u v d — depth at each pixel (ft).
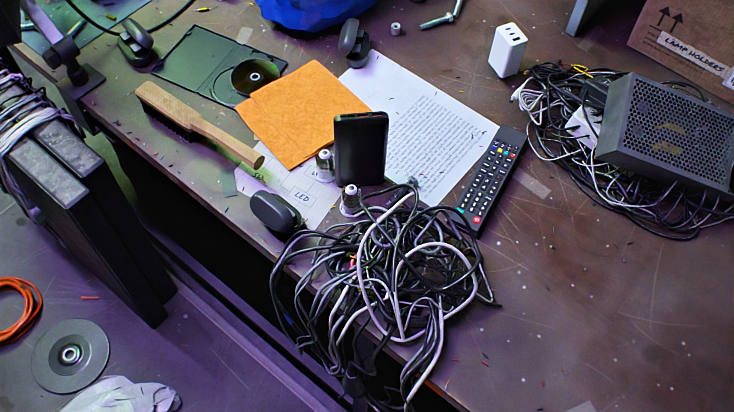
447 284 2.528
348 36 3.175
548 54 3.400
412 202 2.897
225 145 2.826
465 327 2.597
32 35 3.363
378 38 3.423
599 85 2.987
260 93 3.143
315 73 3.240
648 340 2.588
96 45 3.344
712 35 3.068
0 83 3.809
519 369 2.513
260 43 3.380
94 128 3.385
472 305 2.648
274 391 4.756
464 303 2.493
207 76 3.246
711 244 2.828
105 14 3.456
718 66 3.152
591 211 2.900
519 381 2.488
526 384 2.483
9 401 4.650
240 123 3.101
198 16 3.473
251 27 3.440
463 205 2.814
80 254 4.728
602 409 2.439
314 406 4.766
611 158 2.763
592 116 2.961
